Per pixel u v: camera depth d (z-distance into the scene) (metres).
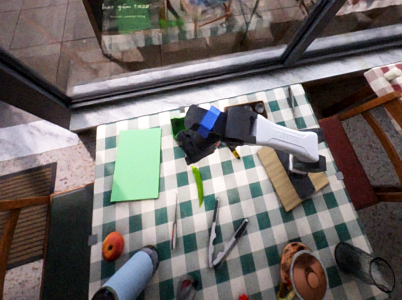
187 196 0.917
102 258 0.810
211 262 0.810
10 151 1.594
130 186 0.917
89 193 1.135
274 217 0.894
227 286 0.788
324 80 1.845
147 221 0.870
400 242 1.434
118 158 0.967
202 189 0.925
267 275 0.807
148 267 0.742
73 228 1.063
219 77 1.389
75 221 1.077
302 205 0.919
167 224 0.868
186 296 0.675
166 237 0.848
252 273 0.808
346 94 1.930
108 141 1.008
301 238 0.864
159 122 1.060
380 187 1.377
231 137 0.555
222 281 0.794
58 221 1.074
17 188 1.483
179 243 0.841
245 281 0.796
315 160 0.599
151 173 0.944
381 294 0.795
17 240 1.352
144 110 1.312
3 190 1.475
